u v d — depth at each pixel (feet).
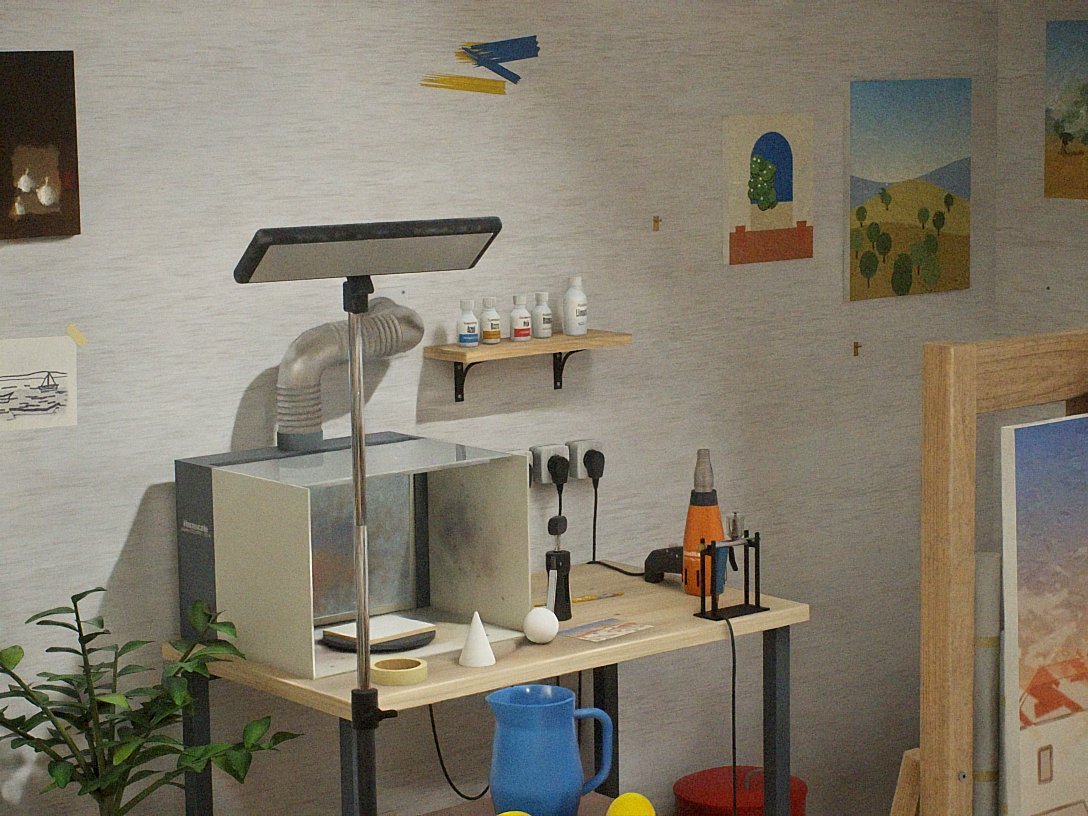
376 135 14.988
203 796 14.273
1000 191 18.539
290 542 13.318
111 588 14.140
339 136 14.821
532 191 15.786
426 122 15.213
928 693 9.214
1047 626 9.167
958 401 9.008
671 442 16.747
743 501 17.225
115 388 14.032
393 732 15.504
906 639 18.421
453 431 15.573
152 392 14.185
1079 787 9.342
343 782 13.071
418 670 13.175
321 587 14.436
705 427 16.931
